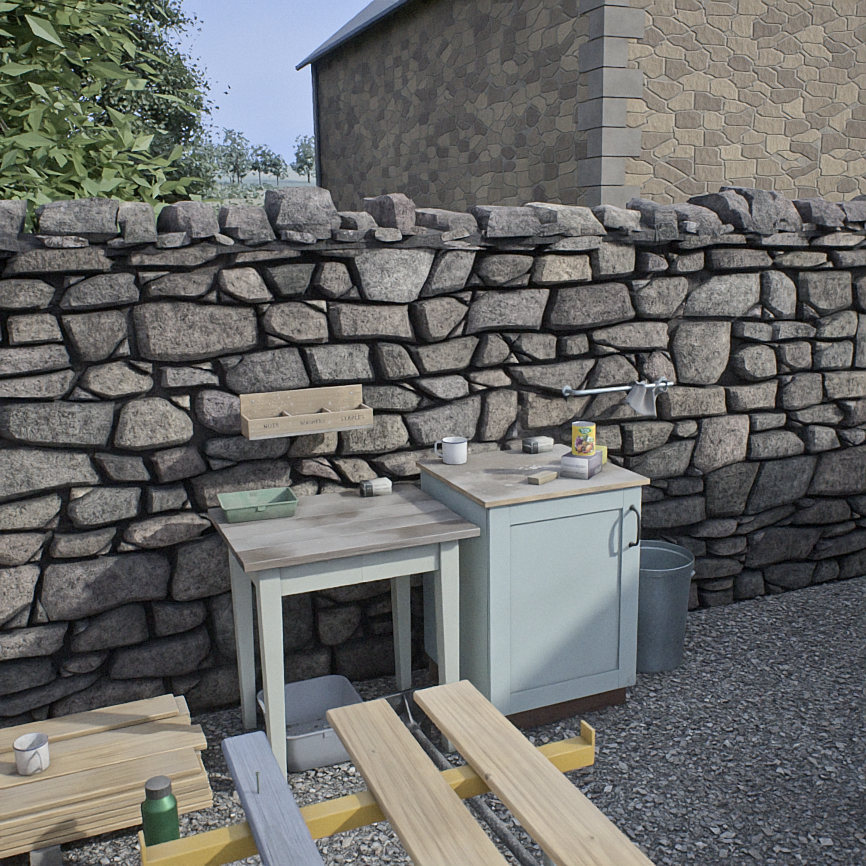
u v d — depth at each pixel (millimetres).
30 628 3070
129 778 2588
